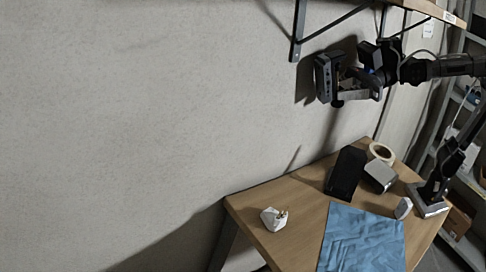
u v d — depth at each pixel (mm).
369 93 489
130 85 451
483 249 560
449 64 369
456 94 876
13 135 427
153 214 592
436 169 444
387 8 593
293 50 516
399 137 1027
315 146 695
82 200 519
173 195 584
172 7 419
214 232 701
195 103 501
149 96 469
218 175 601
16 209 486
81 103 439
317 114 638
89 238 570
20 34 371
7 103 404
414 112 1014
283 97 568
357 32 577
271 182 666
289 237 503
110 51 420
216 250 709
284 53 520
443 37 882
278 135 613
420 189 496
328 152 741
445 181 408
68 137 456
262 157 626
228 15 451
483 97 309
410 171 599
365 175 606
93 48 410
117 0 392
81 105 441
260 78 525
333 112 664
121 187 532
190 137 530
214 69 485
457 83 979
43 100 419
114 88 445
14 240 518
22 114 418
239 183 639
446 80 1074
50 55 396
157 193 567
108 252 609
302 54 538
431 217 417
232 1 442
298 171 691
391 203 513
